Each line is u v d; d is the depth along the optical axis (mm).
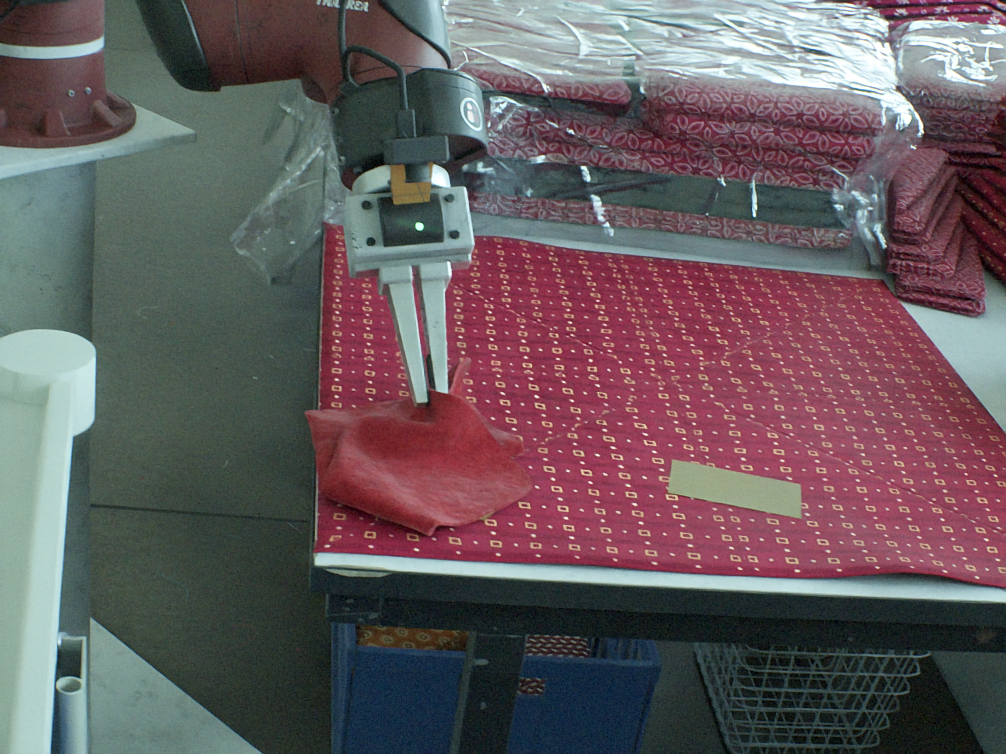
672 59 1466
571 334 1215
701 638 939
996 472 1095
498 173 1405
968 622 938
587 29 1561
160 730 2032
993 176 1554
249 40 1017
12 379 772
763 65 1494
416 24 1015
